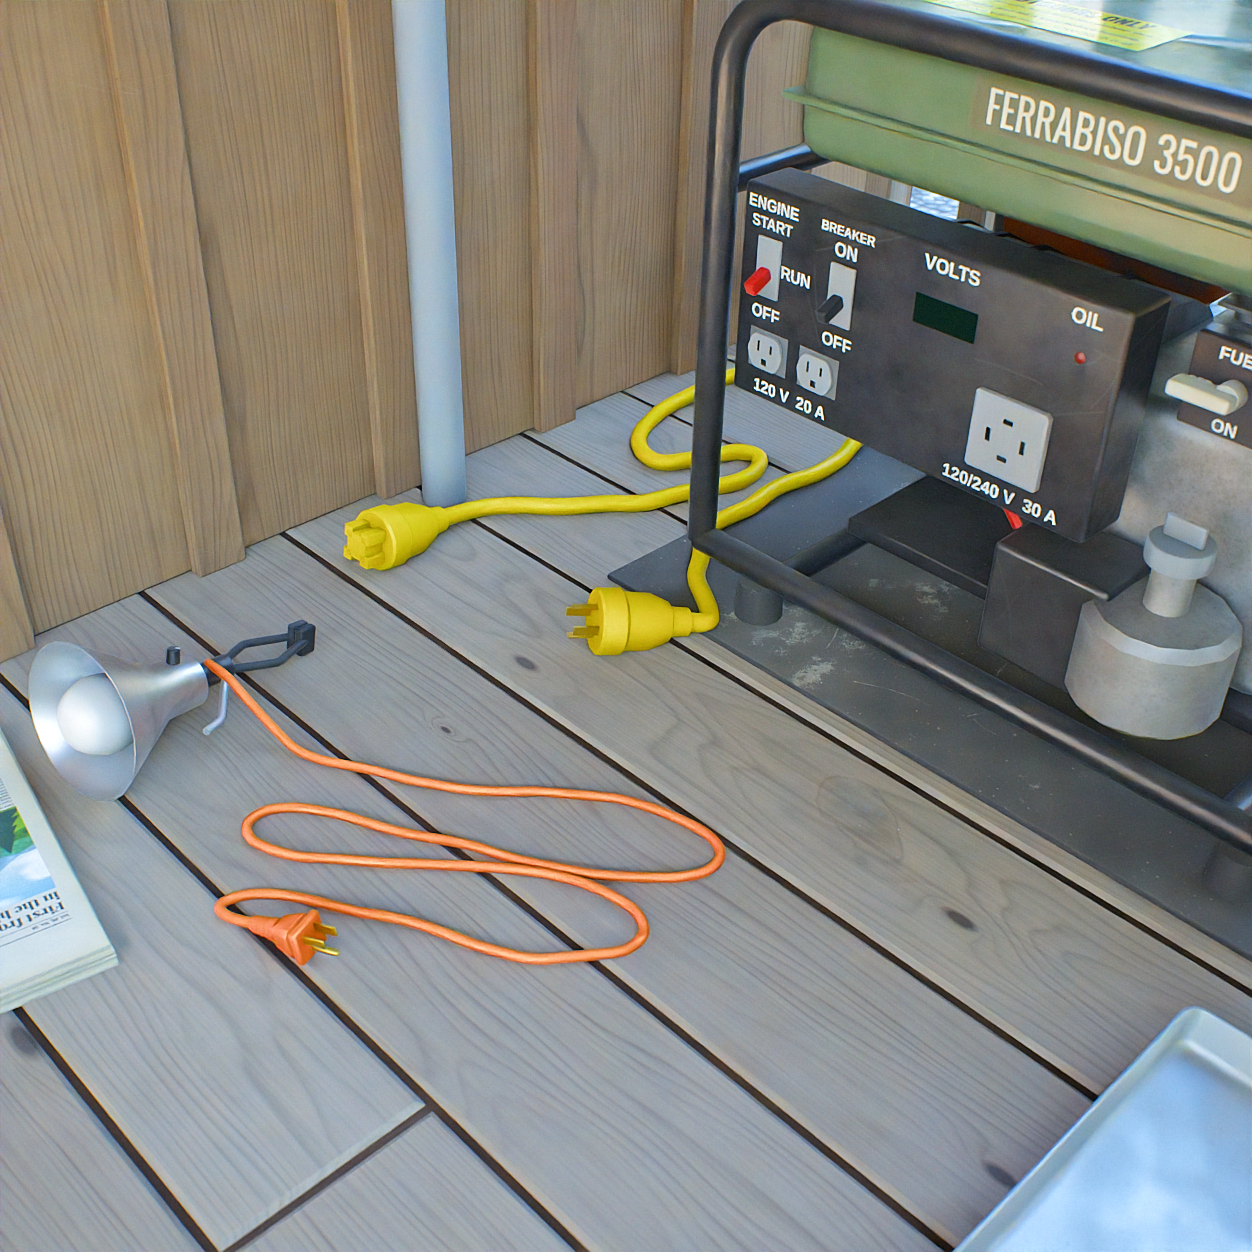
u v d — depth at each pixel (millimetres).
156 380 1222
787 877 1041
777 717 1181
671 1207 827
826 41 1037
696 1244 809
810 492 1455
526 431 1560
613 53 1414
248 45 1150
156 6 1070
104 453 1217
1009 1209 804
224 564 1334
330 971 960
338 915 1000
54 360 1151
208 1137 858
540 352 1500
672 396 1594
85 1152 848
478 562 1353
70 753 1106
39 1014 927
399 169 1281
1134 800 1100
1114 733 1163
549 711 1184
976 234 1036
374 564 1314
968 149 981
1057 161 945
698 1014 939
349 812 1072
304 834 1063
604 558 1363
